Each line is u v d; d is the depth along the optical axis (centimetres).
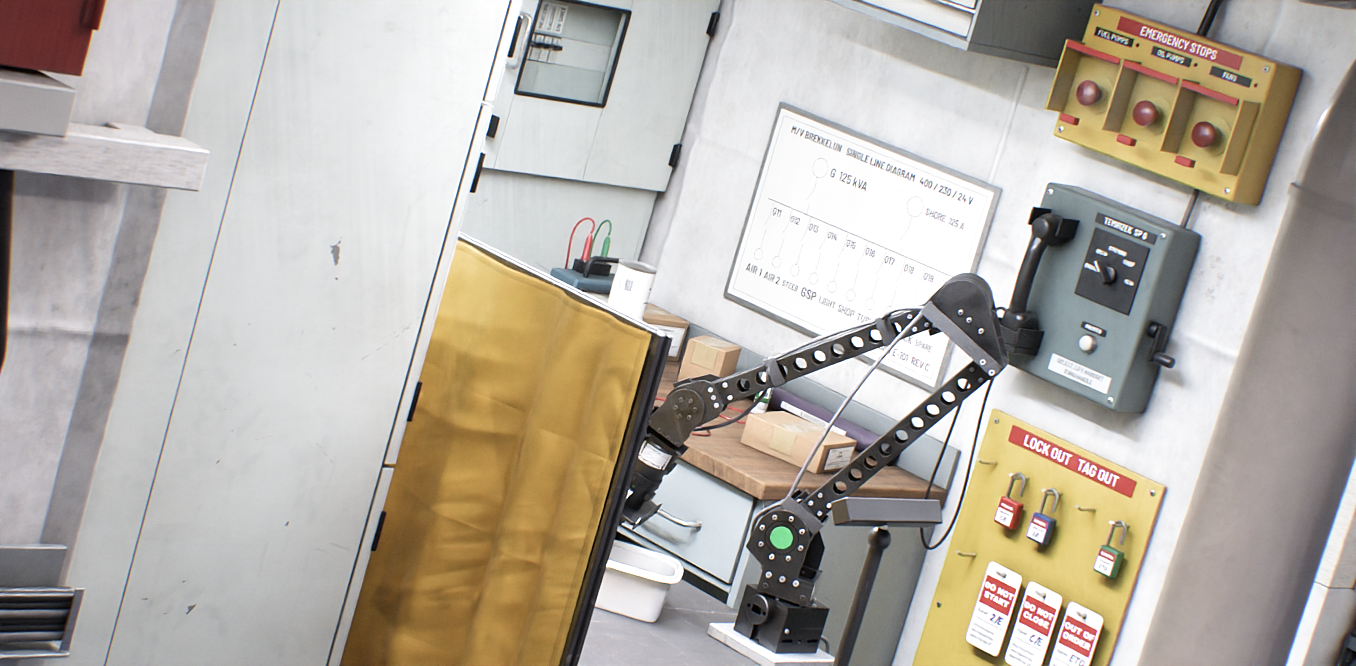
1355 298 219.8
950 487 521.2
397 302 324.4
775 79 552.9
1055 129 500.7
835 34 544.0
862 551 511.3
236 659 325.6
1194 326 490.2
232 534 319.4
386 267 321.7
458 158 323.5
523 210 546.5
